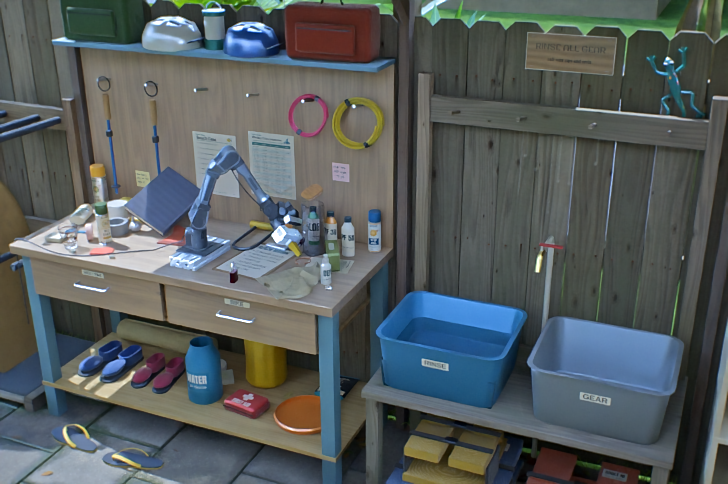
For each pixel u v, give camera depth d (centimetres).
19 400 406.8
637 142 304.6
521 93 321.6
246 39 335.8
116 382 396.0
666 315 330.0
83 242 370.7
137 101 388.2
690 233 315.4
